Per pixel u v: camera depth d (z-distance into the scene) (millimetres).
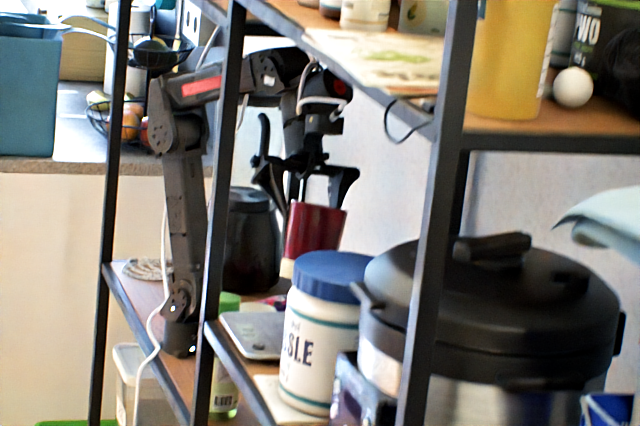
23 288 3732
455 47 1520
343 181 2472
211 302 2386
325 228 2384
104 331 3202
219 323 2383
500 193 2372
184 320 2719
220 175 2334
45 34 3852
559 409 1735
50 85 3642
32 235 3702
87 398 3854
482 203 2433
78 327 3797
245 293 3074
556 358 1710
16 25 3885
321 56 1893
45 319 3768
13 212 3674
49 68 3632
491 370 1699
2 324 3742
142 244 3783
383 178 2834
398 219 2762
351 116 2999
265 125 2940
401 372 1743
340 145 3055
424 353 1604
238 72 2297
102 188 3717
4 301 3728
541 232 2243
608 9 1754
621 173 2032
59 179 3682
